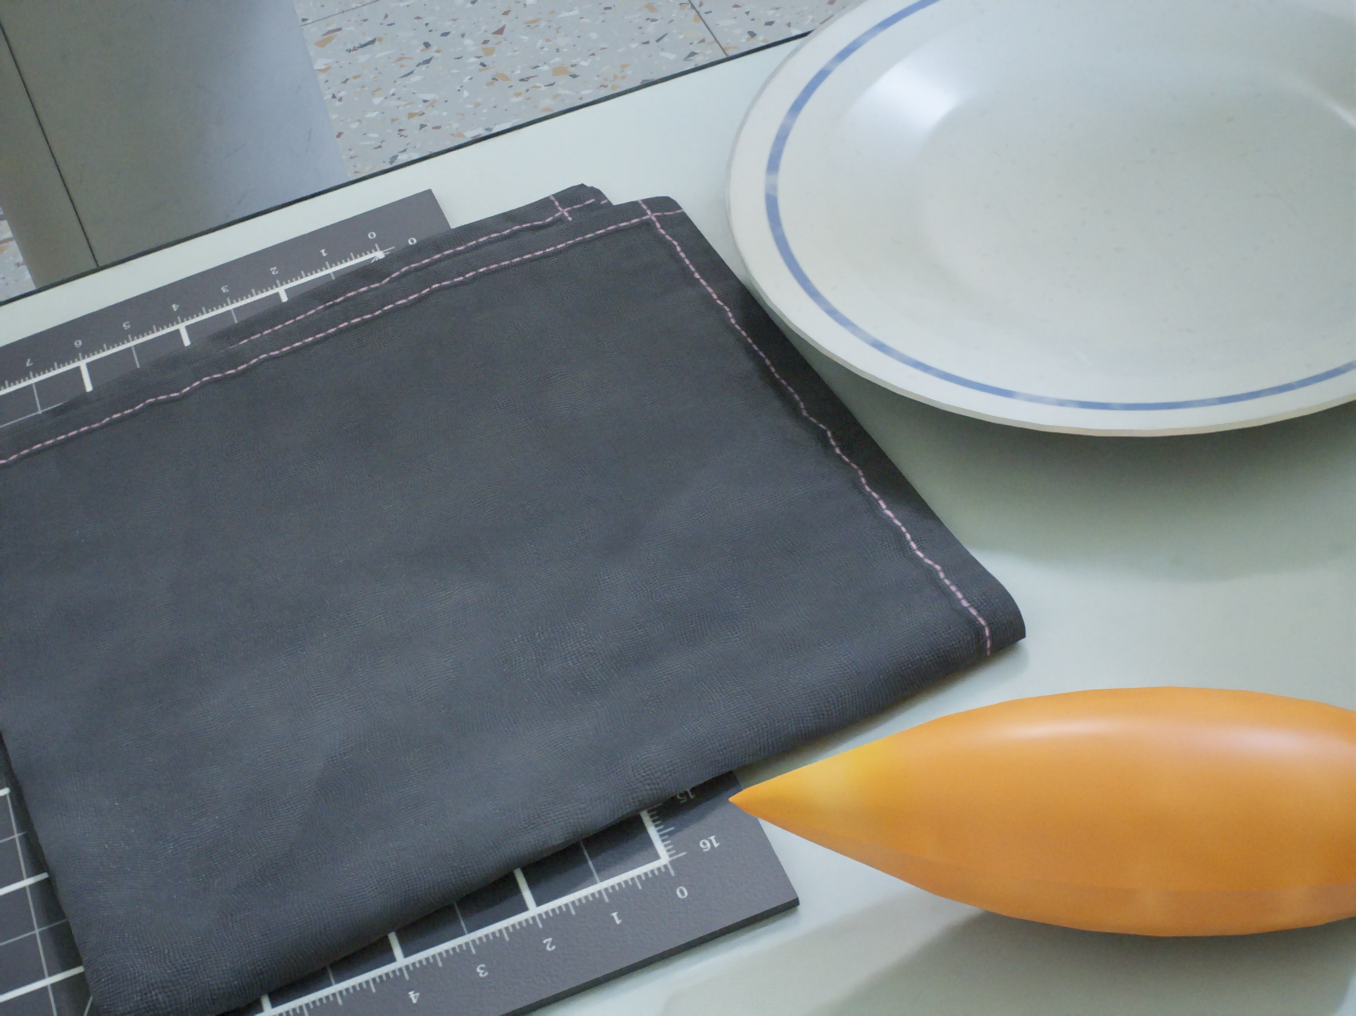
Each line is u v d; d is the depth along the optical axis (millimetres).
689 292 541
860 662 447
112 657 483
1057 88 568
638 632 463
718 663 454
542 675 459
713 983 411
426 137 1922
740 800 400
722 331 529
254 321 557
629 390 518
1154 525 470
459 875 424
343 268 571
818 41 577
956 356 491
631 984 413
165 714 469
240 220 600
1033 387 479
